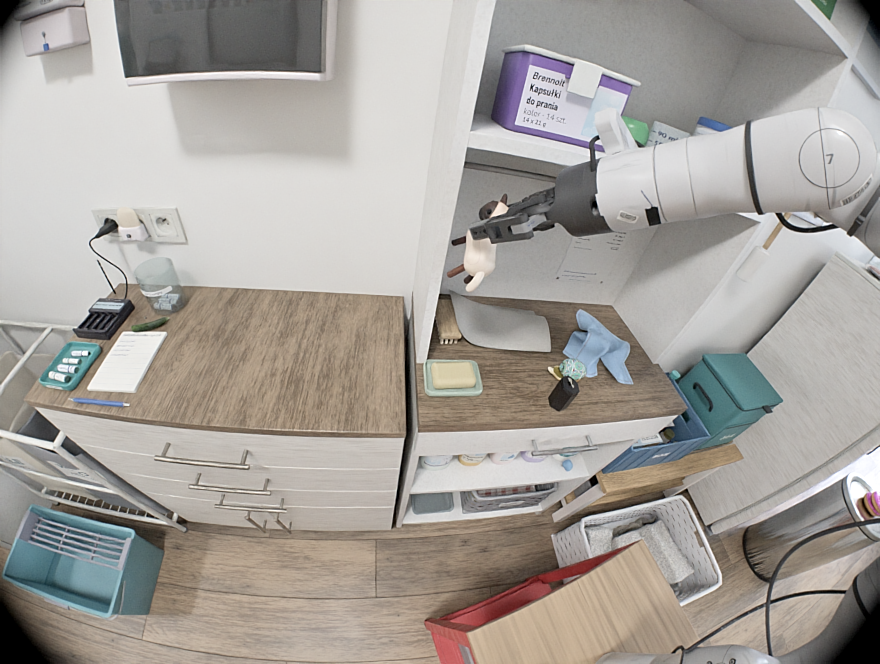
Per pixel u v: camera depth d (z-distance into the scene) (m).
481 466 0.875
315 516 0.843
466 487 0.822
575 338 0.717
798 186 0.144
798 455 0.824
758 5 0.268
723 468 1.129
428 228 0.513
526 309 0.776
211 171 0.516
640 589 0.479
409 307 0.799
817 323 0.812
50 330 0.651
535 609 0.451
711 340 1.070
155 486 0.651
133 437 0.471
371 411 0.522
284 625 0.773
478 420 0.519
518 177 0.589
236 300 0.666
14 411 0.661
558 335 0.719
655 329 0.696
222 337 0.581
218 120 0.459
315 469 0.592
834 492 0.780
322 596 0.865
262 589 0.838
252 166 0.524
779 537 0.929
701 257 0.573
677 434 0.987
